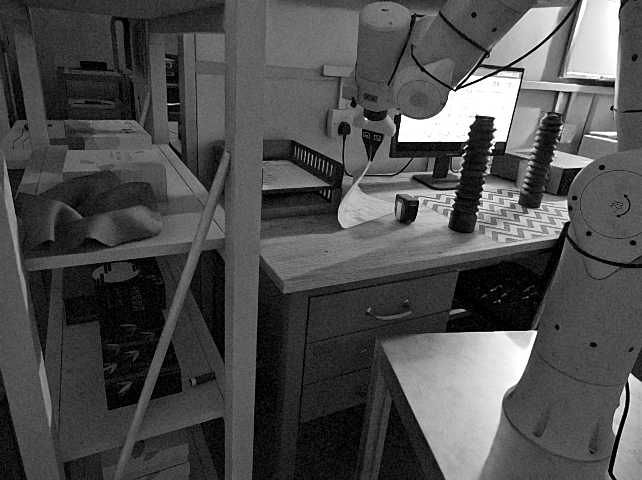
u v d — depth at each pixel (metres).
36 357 0.571
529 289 1.505
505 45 1.687
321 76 1.396
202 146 1.313
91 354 0.920
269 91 1.342
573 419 0.617
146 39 1.193
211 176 1.360
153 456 0.912
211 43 1.219
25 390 0.579
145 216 0.653
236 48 0.539
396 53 0.853
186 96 1.237
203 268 1.465
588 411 0.608
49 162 0.999
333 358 0.975
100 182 0.699
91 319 1.025
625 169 0.499
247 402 0.763
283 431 0.984
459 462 0.603
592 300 0.562
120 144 0.976
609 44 1.924
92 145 0.950
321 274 0.836
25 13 0.996
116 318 0.869
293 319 0.876
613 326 0.559
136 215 0.637
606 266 0.537
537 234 1.141
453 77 0.740
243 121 0.576
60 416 0.765
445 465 0.597
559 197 1.513
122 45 4.055
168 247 0.648
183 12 0.782
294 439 1.011
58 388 0.824
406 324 1.043
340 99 1.439
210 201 0.617
